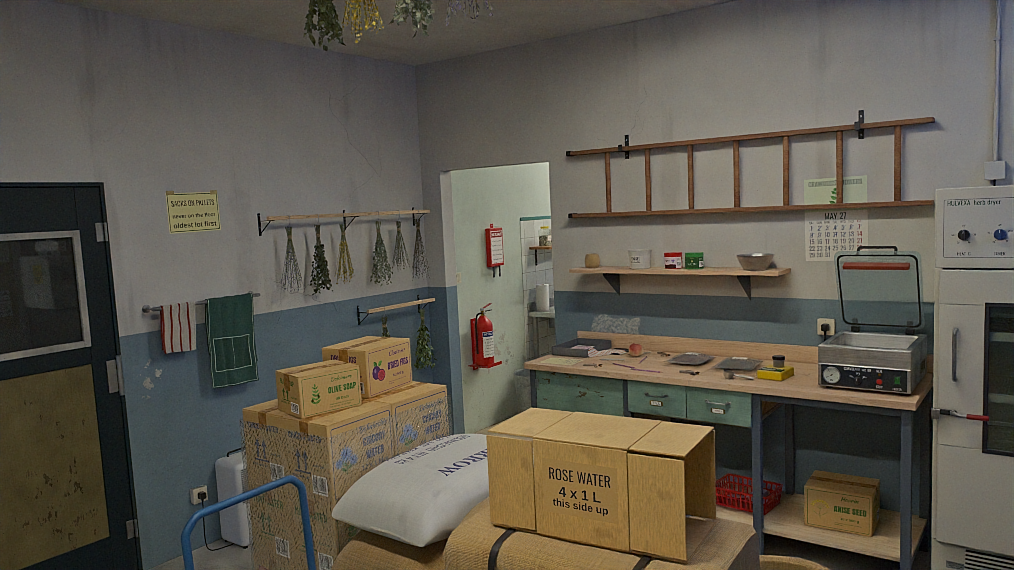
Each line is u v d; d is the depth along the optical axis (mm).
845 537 3534
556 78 4725
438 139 5349
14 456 3414
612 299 4666
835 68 3772
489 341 5897
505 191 6306
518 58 4876
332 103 4811
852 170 3779
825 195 3866
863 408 3318
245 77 4301
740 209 4056
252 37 4331
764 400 3575
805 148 3899
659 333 4504
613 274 4551
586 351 4398
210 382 4173
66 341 3590
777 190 4006
